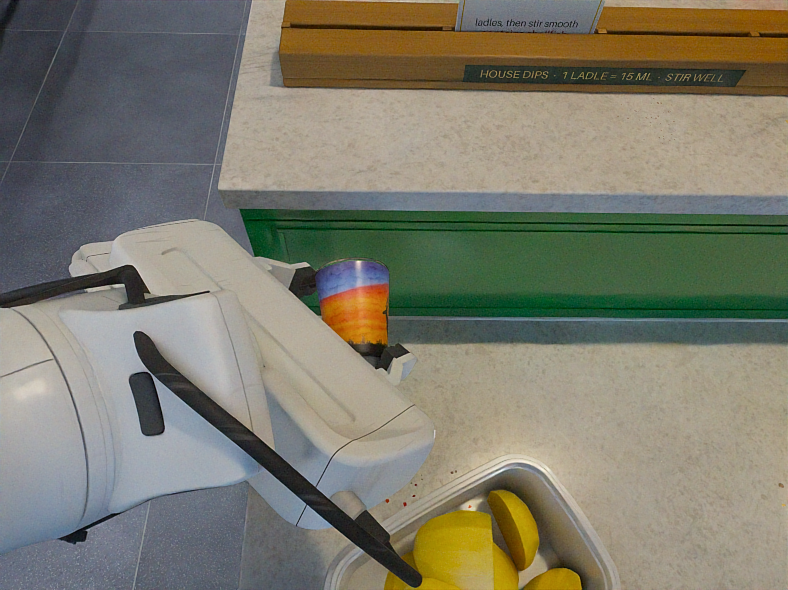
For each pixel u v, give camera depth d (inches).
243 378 7.40
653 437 19.75
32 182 65.41
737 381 20.85
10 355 7.29
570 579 15.89
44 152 67.67
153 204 64.31
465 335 21.48
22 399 7.09
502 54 15.69
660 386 20.68
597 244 17.60
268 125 15.76
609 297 20.51
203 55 76.79
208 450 7.33
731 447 19.65
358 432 9.99
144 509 48.44
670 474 19.14
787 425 20.08
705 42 16.16
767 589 17.50
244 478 7.36
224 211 64.08
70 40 77.59
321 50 15.57
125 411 7.70
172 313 7.28
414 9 16.56
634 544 18.04
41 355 7.43
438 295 20.32
